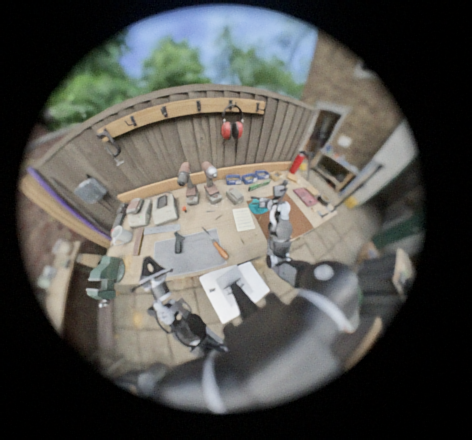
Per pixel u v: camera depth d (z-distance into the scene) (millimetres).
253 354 50
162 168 574
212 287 624
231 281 642
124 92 1468
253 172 790
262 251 422
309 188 672
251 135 553
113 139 290
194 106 341
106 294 213
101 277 227
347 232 1213
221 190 687
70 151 217
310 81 1378
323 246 1136
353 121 1037
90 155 304
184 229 505
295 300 107
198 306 822
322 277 106
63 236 496
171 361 397
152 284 212
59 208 305
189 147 527
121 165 443
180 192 689
